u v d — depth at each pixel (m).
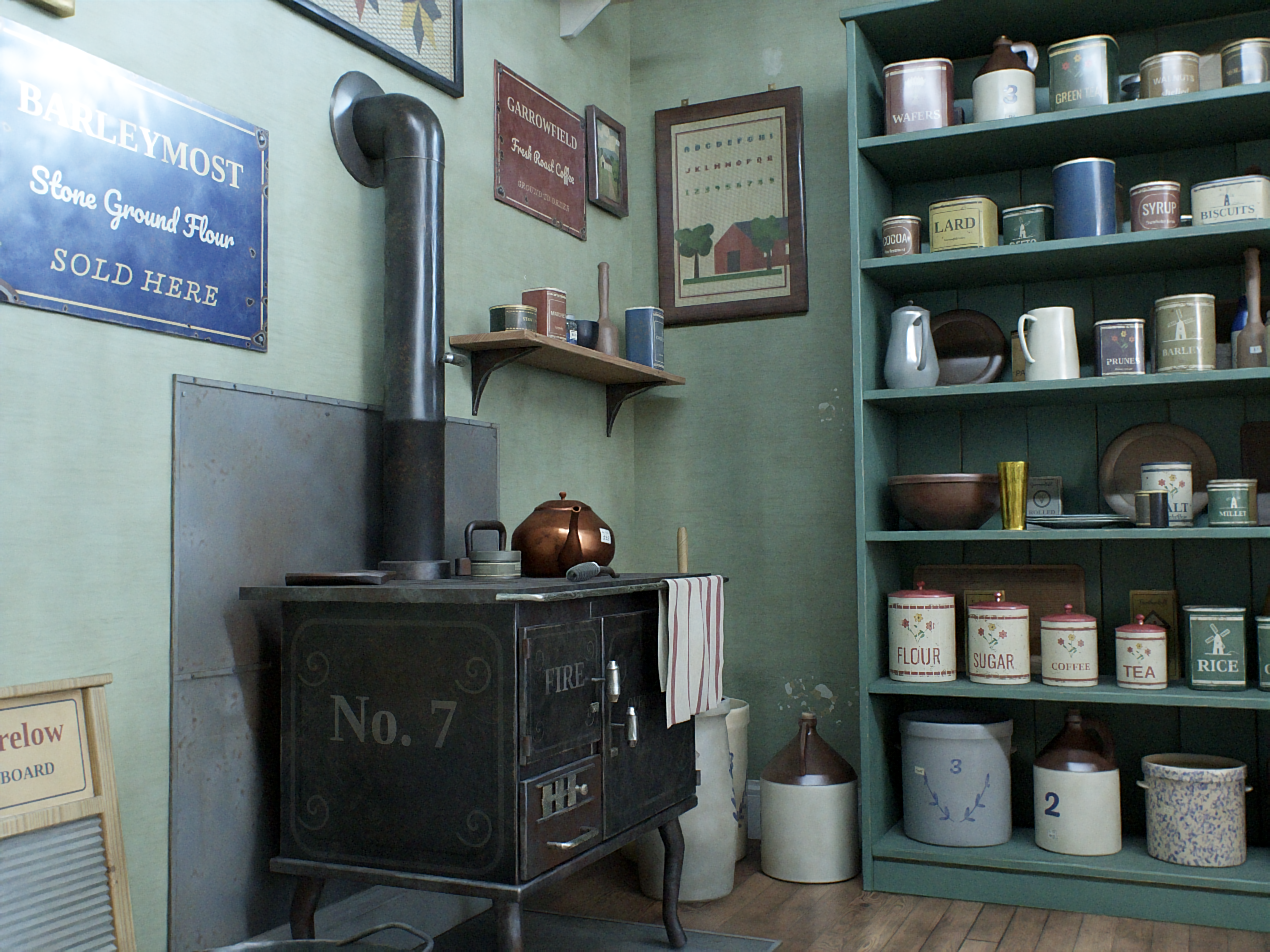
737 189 3.403
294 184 2.211
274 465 2.132
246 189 2.088
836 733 3.236
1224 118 2.705
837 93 3.310
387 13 2.470
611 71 3.448
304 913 1.984
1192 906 2.540
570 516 2.331
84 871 1.671
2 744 1.603
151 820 1.867
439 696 1.885
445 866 1.867
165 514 1.911
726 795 2.770
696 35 3.484
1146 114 2.673
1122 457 2.913
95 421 1.795
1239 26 2.885
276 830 2.109
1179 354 2.656
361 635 1.947
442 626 1.888
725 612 3.375
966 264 2.833
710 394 3.420
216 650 1.994
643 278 3.518
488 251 2.814
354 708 1.947
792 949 2.414
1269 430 2.803
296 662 1.996
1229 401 2.859
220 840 1.989
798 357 3.322
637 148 3.543
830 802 2.875
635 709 2.076
